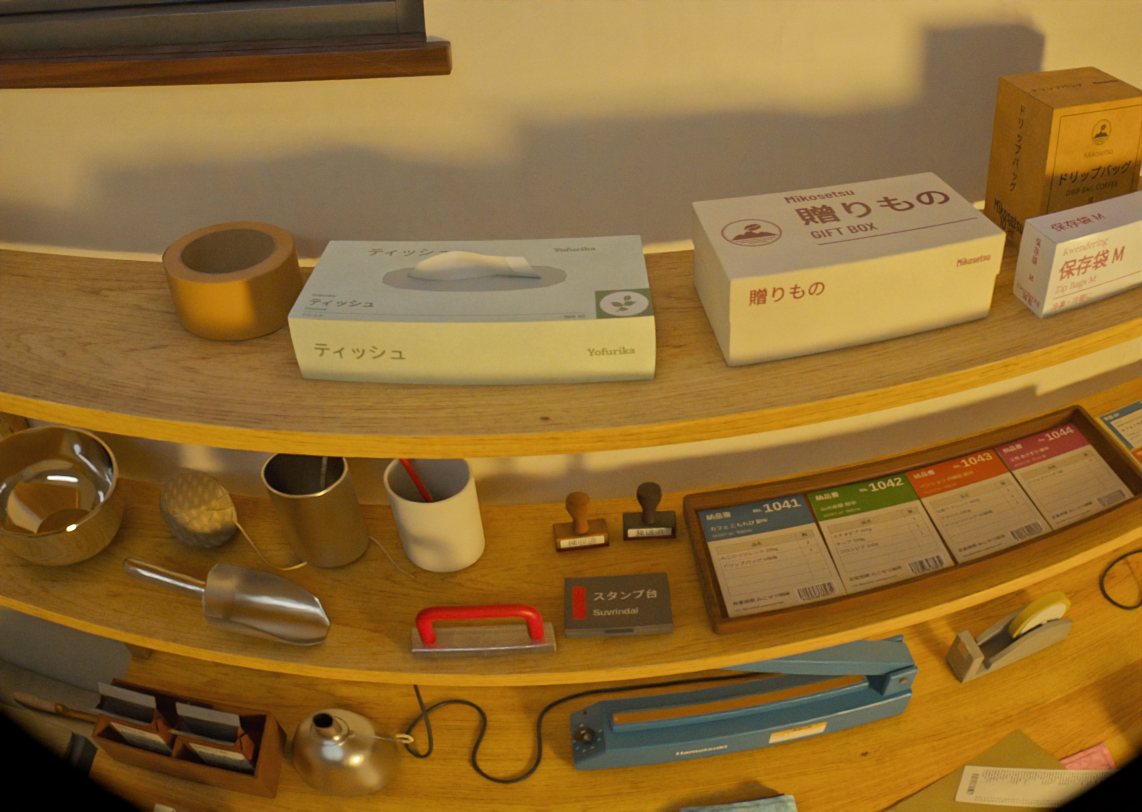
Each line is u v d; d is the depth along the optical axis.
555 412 0.465
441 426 0.450
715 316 0.539
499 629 0.537
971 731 0.640
